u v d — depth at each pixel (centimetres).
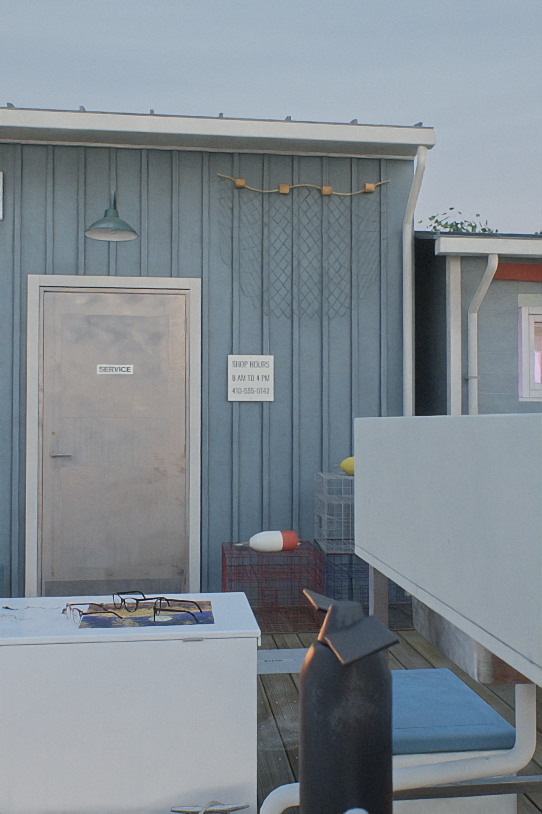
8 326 511.6
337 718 70.8
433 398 584.5
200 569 522.6
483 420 119.0
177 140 515.0
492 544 115.5
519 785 200.4
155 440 519.4
